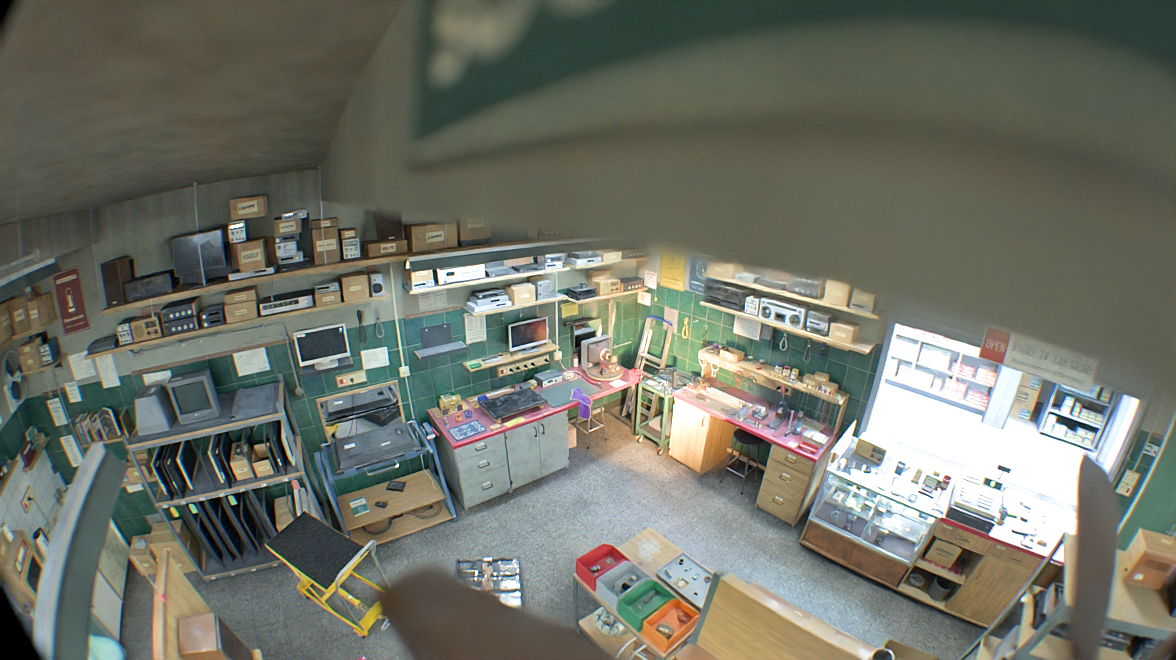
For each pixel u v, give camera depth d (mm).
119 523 1388
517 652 236
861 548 2457
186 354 2018
